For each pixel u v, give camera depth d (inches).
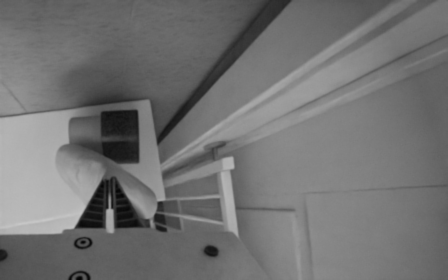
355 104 9.84
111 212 9.40
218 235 4.32
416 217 8.58
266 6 8.78
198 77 13.51
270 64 8.39
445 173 7.65
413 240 8.79
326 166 11.58
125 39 9.26
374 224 9.97
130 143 12.15
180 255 3.80
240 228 20.39
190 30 9.39
